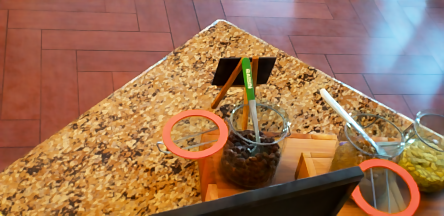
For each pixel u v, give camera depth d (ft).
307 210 2.459
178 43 9.500
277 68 4.441
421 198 3.532
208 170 3.415
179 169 3.631
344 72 9.676
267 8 10.566
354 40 10.328
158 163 3.637
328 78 4.457
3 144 7.561
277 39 9.992
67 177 3.456
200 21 9.990
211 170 3.418
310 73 4.463
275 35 10.060
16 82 8.340
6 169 3.436
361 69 9.803
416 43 10.569
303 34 10.208
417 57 10.285
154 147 3.719
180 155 3.051
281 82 4.339
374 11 11.059
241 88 4.225
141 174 3.558
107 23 9.556
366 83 9.574
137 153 3.664
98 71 8.760
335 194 2.449
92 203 3.362
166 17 9.914
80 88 8.461
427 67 10.133
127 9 9.892
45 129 7.841
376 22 10.820
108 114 3.848
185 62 4.319
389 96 9.444
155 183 3.529
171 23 9.825
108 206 3.365
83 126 3.743
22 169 3.444
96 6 9.813
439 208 3.501
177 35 9.635
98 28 9.435
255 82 3.936
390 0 11.413
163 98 4.029
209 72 4.287
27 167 3.459
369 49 10.219
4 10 9.365
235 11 10.348
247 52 4.514
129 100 3.965
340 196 2.480
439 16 11.304
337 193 2.449
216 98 3.985
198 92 4.125
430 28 10.971
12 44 8.859
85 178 3.472
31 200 3.311
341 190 2.442
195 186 3.562
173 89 4.105
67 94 8.340
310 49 9.950
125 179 3.514
